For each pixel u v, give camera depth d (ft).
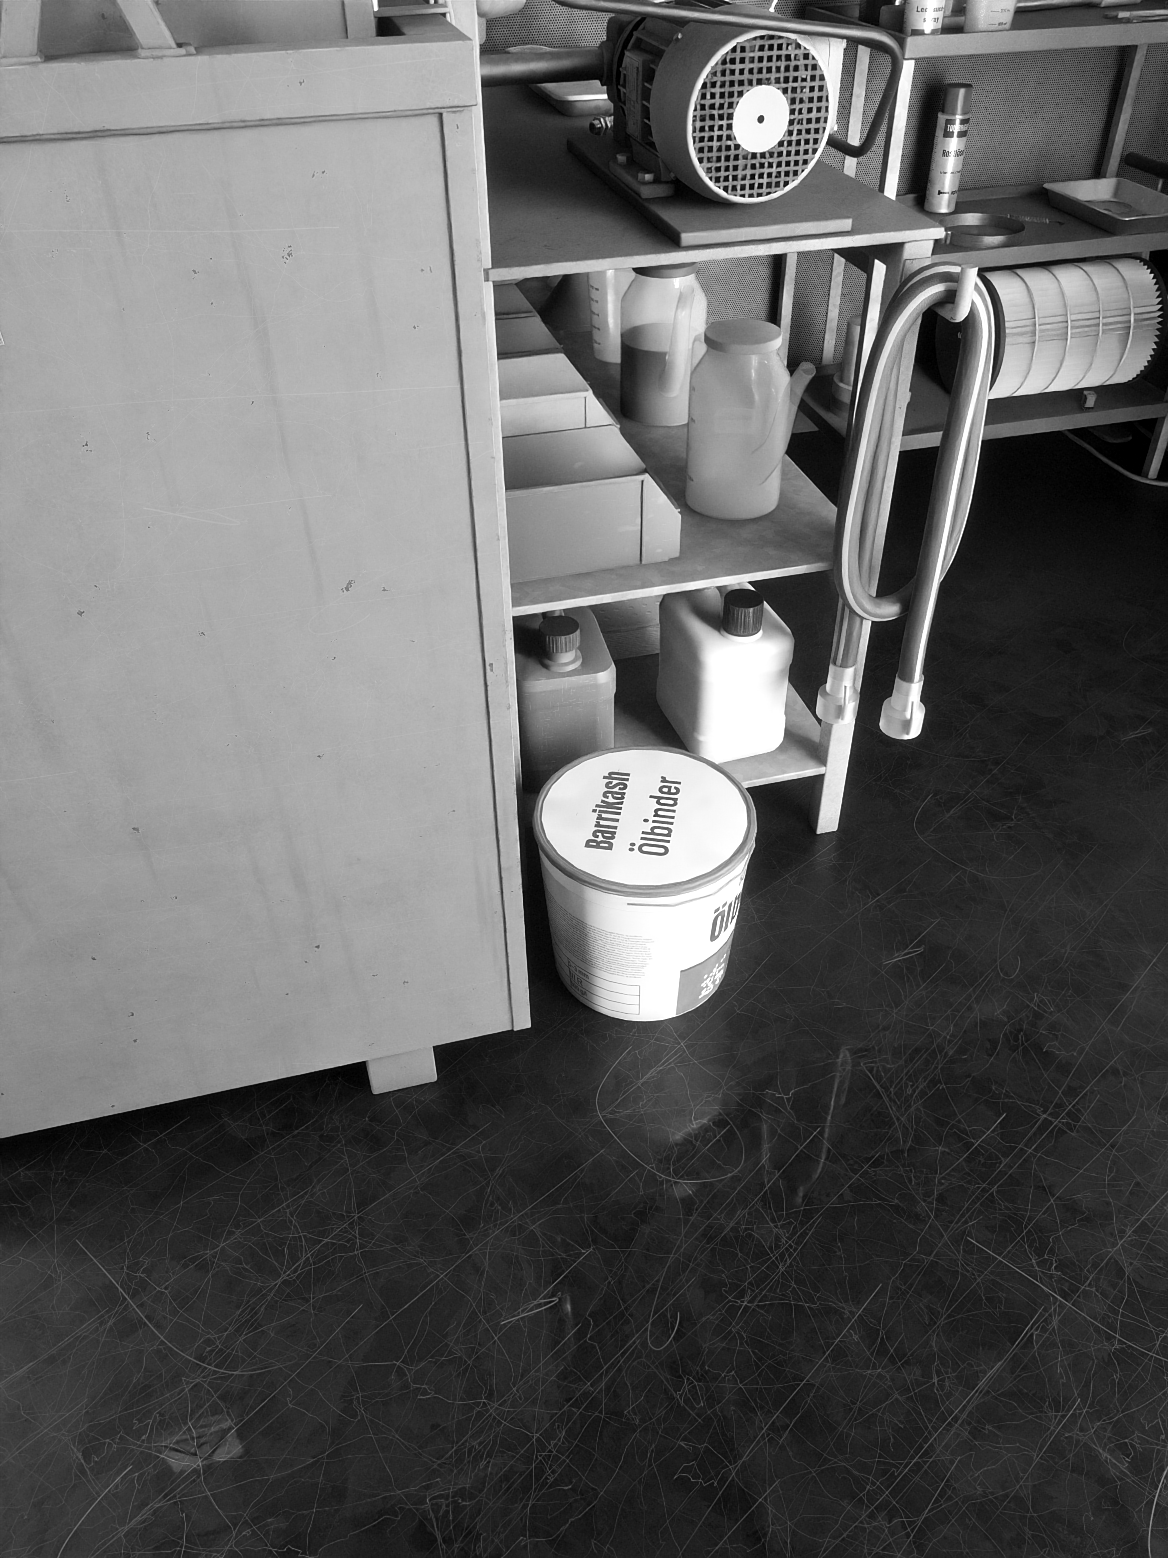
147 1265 4.190
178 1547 3.505
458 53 2.543
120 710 3.331
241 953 4.013
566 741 5.317
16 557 2.991
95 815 3.525
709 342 4.836
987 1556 3.454
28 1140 4.594
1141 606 7.494
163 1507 3.589
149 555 3.076
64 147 2.486
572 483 4.569
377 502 3.144
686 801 4.814
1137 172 9.019
